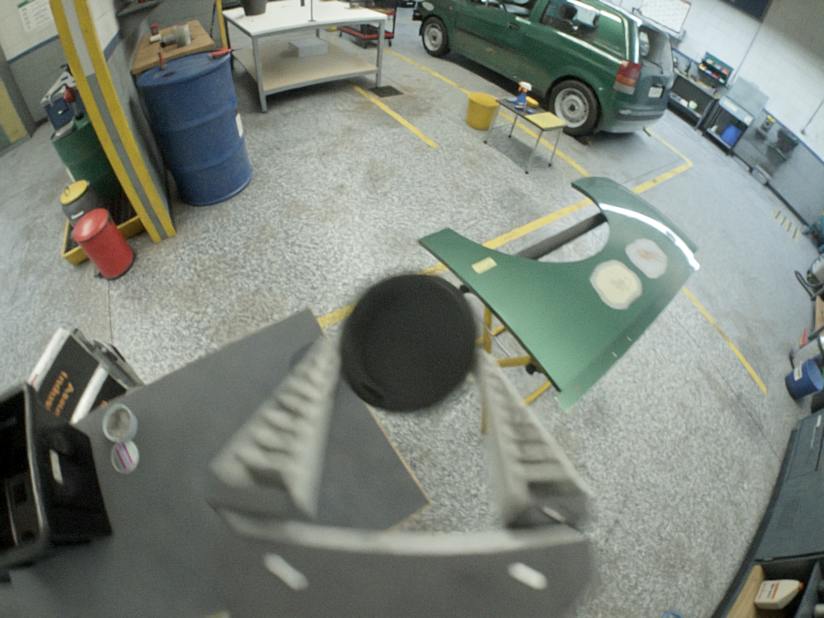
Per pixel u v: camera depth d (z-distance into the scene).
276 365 0.635
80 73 0.854
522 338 0.694
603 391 1.541
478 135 2.806
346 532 0.481
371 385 0.176
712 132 4.339
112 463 0.465
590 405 1.493
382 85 3.285
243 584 0.075
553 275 0.811
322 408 0.161
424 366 0.184
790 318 2.091
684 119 4.867
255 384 0.607
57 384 0.591
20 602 0.230
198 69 1.386
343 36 4.544
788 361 1.789
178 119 1.459
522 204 2.291
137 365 1.341
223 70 1.470
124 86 1.260
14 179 2.097
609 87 2.466
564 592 0.079
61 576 0.306
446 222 2.086
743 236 2.705
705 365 1.688
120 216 1.725
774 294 2.240
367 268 1.816
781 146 3.473
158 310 1.523
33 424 0.302
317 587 0.079
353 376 0.177
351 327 0.181
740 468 1.301
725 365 1.703
